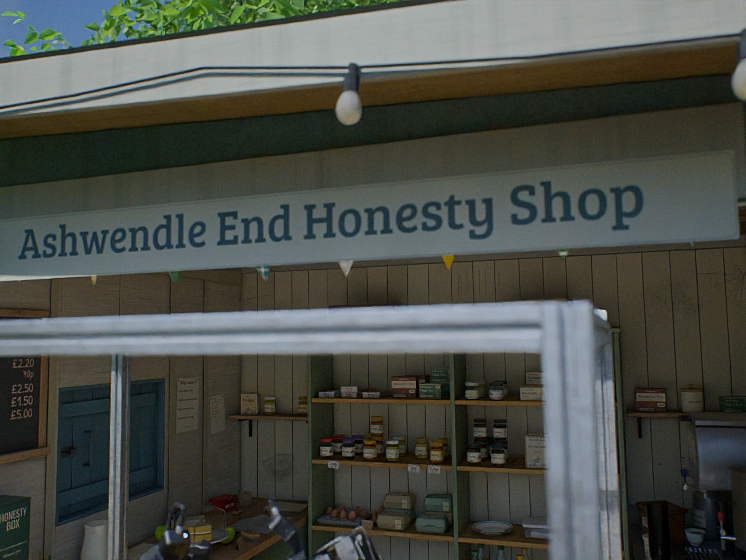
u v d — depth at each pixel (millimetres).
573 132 1359
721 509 2975
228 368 3936
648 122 1313
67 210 1770
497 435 3373
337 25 1200
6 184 1865
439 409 3647
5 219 1838
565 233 1347
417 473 3658
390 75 1159
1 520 2280
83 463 2880
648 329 3339
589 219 1334
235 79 1261
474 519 3538
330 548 1147
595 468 545
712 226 1261
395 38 1161
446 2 1137
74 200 1765
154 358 3293
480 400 3280
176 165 1684
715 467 2591
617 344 3084
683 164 1286
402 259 3799
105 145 1762
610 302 3408
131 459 3171
